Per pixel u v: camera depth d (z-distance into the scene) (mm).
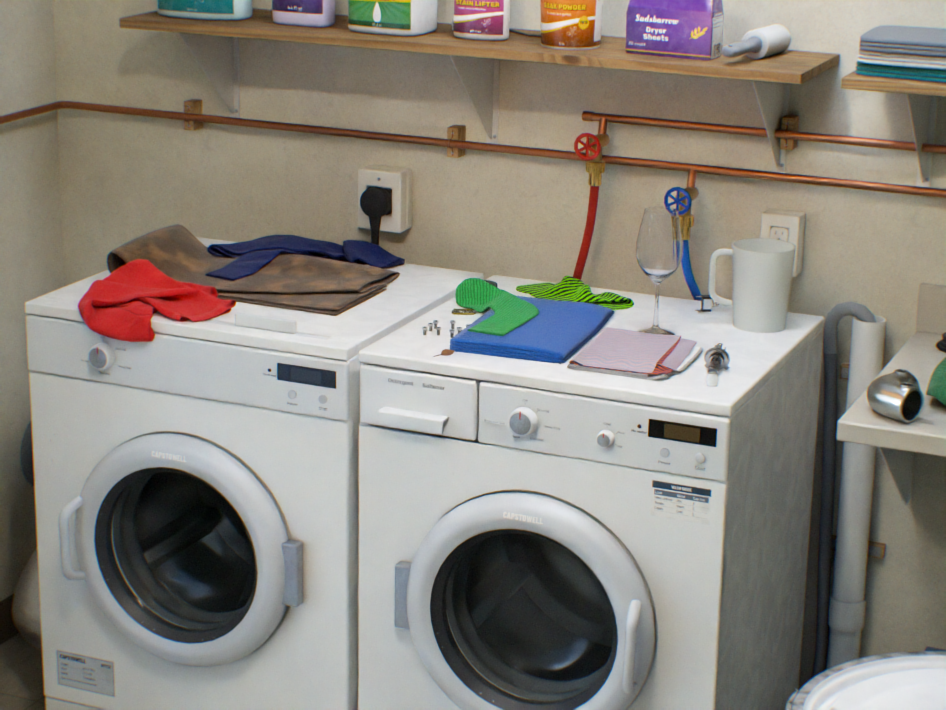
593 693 3486
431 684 3656
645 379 3404
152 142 4403
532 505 3436
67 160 4502
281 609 3711
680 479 3357
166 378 3706
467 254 4173
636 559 3428
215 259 4035
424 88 4114
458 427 3492
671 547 3396
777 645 3806
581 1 3712
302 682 3768
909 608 3994
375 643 3681
